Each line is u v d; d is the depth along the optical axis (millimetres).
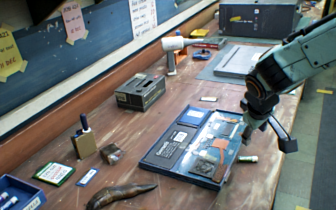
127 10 1209
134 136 919
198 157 775
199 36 1705
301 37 340
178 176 732
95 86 1078
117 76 1187
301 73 354
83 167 814
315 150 1894
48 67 905
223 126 897
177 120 939
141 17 1302
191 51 1536
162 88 1126
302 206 1531
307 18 1857
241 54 1364
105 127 979
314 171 1733
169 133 881
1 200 716
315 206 1520
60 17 913
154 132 928
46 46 885
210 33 1777
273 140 840
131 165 802
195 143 833
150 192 711
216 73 1242
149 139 898
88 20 1022
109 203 693
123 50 1192
